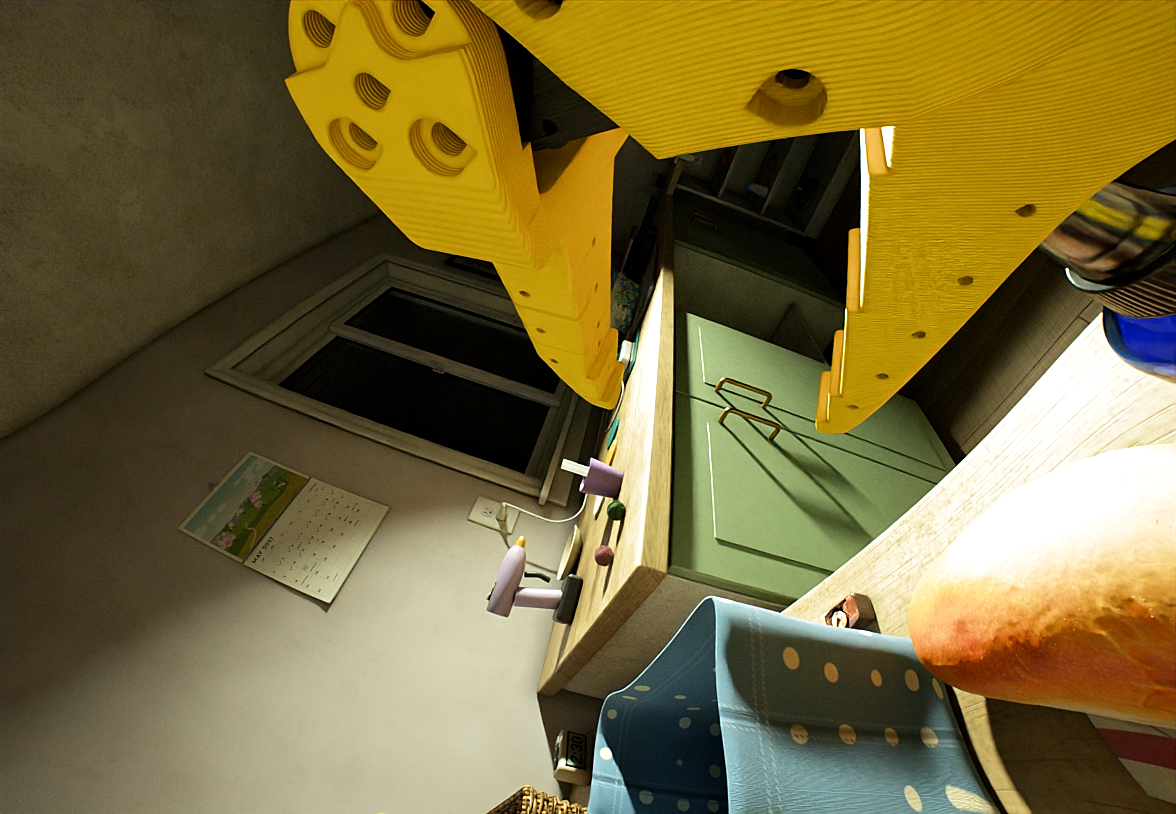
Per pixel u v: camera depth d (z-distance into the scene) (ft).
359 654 2.568
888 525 2.011
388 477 3.685
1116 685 0.299
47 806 1.504
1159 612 0.276
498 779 2.223
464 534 3.473
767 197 6.675
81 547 2.338
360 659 2.546
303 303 5.163
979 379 3.027
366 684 2.441
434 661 2.676
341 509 3.311
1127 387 0.439
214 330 4.438
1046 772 0.390
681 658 0.731
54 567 2.177
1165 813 0.327
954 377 3.323
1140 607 0.285
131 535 2.559
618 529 2.008
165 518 2.762
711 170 7.884
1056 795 0.378
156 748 1.739
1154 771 0.332
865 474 2.307
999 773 0.428
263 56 3.998
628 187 8.503
